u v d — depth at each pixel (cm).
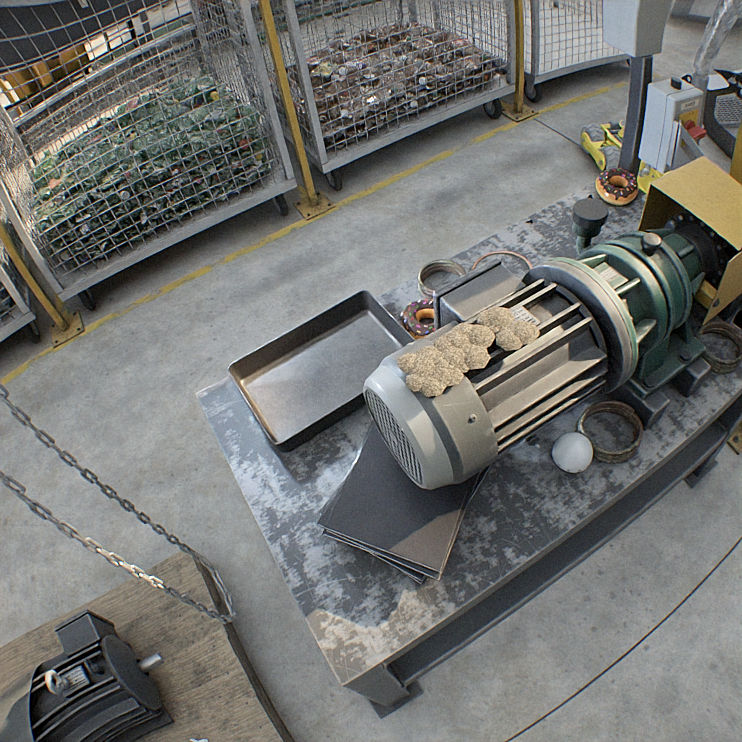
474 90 233.8
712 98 214.5
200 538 147.5
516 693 115.5
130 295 210.1
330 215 223.5
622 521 111.6
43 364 194.6
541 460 82.7
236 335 190.4
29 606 137.9
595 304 65.6
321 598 74.7
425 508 73.9
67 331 202.3
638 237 73.5
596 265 71.1
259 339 187.9
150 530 150.6
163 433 169.6
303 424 91.5
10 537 152.6
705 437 119.7
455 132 248.7
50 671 88.1
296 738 114.5
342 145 219.1
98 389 183.7
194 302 202.9
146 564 144.6
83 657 97.9
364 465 78.9
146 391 180.5
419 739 111.9
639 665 113.4
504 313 64.6
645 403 79.6
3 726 87.9
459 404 60.3
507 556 75.0
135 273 217.6
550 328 65.4
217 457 162.0
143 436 169.8
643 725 103.4
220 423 94.1
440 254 201.7
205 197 204.8
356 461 79.4
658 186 76.5
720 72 202.7
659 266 70.0
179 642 118.0
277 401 95.0
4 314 187.2
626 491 81.9
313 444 89.3
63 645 100.9
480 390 61.8
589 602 125.4
